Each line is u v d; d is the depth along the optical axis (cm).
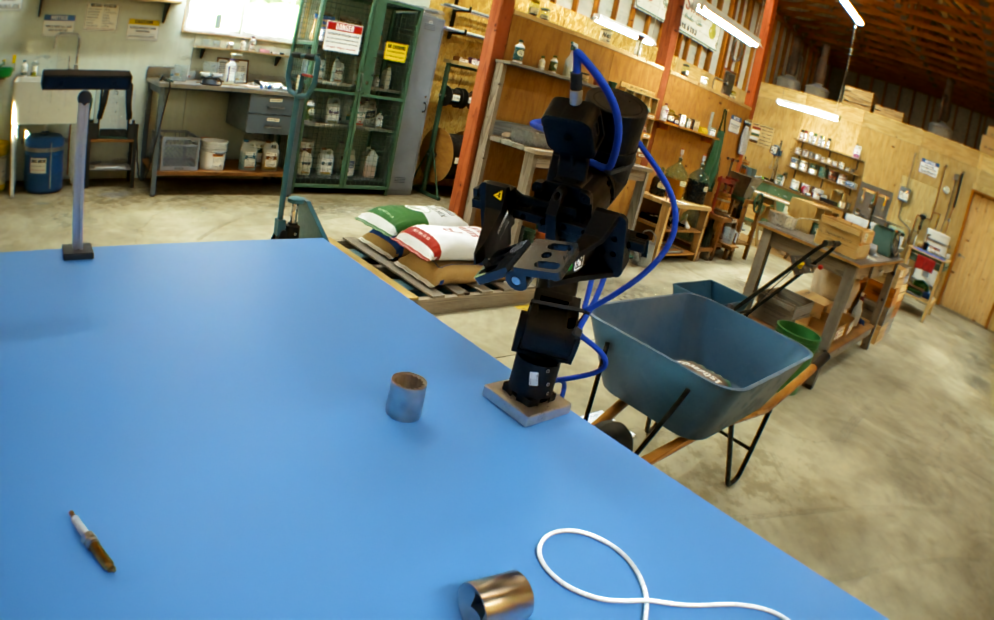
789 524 203.6
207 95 484.7
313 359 81.7
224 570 44.0
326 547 49.9
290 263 114.8
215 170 466.1
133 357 70.2
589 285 76.5
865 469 253.9
